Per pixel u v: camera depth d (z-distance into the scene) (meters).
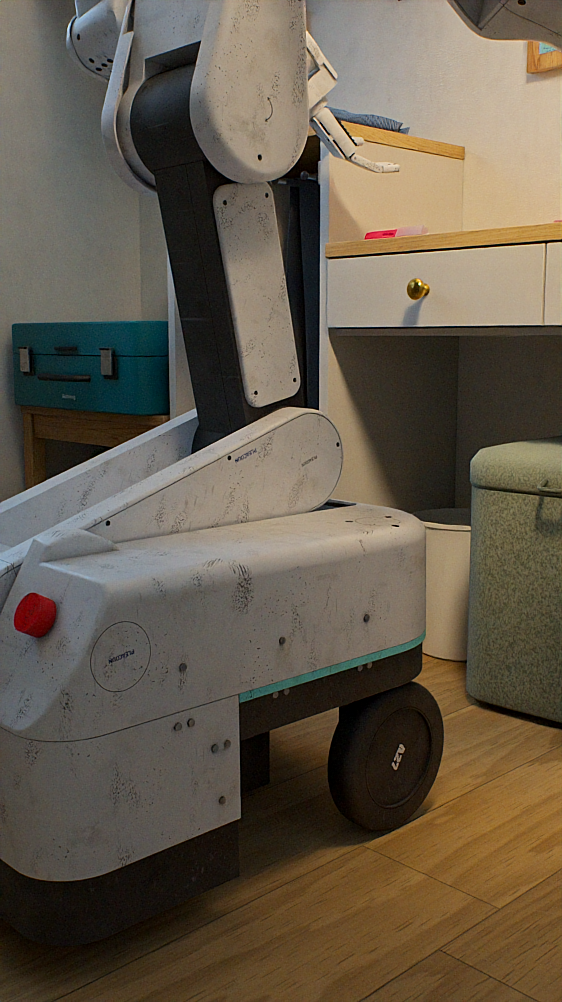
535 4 1.041
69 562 1.021
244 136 1.164
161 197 1.278
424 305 1.680
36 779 0.932
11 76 2.537
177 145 1.209
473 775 1.433
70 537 1.039
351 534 1.166
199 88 1.138
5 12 2.508
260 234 1.266
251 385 1.283
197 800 1.022
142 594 0.954
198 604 1.000
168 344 2.233
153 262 2.816
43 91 2.601
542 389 1.992
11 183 2.568
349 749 1.203
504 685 1.649
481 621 1.666
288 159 1.212
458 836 1.258
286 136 1.206
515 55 1.959
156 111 1.214
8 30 2.519
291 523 1.234
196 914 1.088
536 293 1.531
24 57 2.555
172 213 1.272
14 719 0.945
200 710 1.014
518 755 1.501
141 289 2.867
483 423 2.098
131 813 0.968
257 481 1.252
